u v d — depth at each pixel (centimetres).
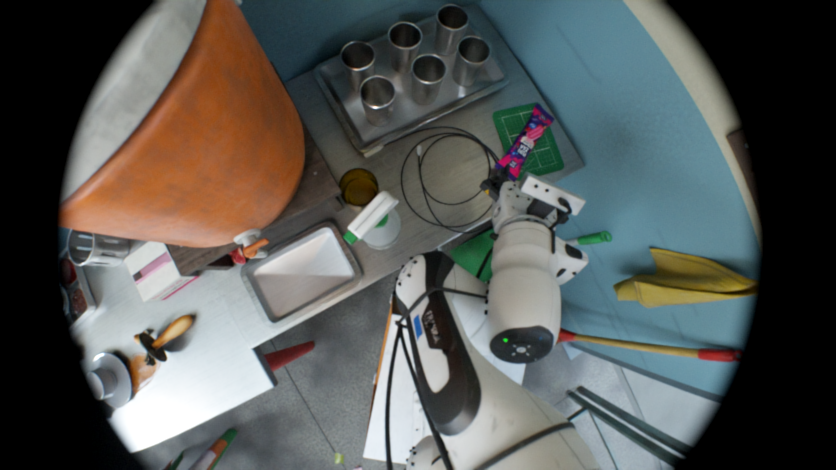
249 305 63.4
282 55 61.5
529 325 31.5
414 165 68.7
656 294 60.5
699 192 48.7
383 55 70.7
